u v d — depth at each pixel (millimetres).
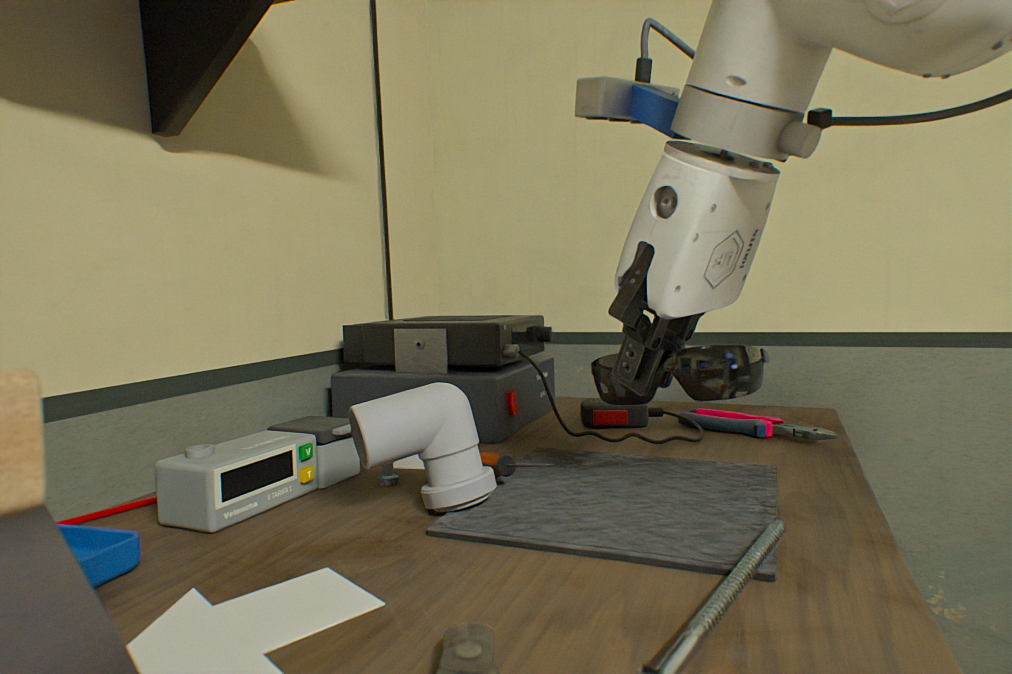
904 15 324
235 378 713
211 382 683
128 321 598
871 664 318
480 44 1075
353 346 842
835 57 899
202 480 500
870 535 470
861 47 348
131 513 559
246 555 462
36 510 252
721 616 344
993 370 865
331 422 634
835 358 926
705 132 411
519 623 358
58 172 544
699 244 427
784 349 948
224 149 700
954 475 889
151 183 620
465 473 518
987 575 887
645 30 488
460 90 1094
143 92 614
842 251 913
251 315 735
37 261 528
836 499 544
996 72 842
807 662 319
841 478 599
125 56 599
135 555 443
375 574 424
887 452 913
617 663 320
